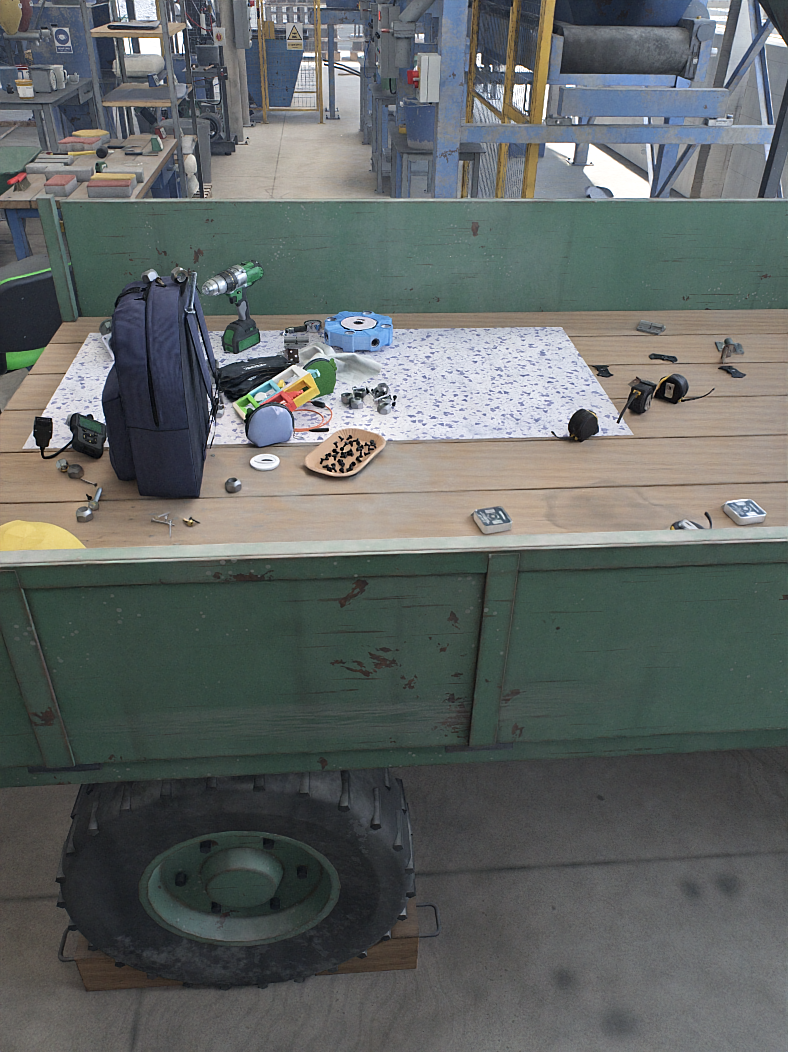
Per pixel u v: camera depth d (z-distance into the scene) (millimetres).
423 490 1758
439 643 1098
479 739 1202
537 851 2023
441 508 1702
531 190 4536
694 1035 1683
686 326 2574
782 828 2089
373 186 7797
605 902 1917
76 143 4890
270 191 7563
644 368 2304
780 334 2532
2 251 5934
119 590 1007
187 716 1139
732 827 2089
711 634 1128
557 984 1762
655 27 4432
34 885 1927
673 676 1169
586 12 4385
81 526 1627
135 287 1618
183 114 8781
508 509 1704
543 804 2136
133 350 1539
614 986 1760
